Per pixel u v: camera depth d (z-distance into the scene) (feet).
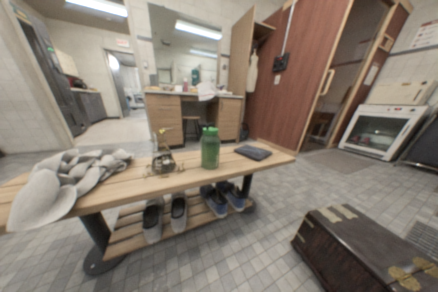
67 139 5.595
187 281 1.653
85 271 1.689
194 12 5.462
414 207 3.067
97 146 6.012
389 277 1.138
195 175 1.616
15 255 1.845
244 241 2.158
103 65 11.762
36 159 4.581
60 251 1.914
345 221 1.676
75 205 1.100
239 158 2.161
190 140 7.501
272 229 2.384
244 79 5.902
